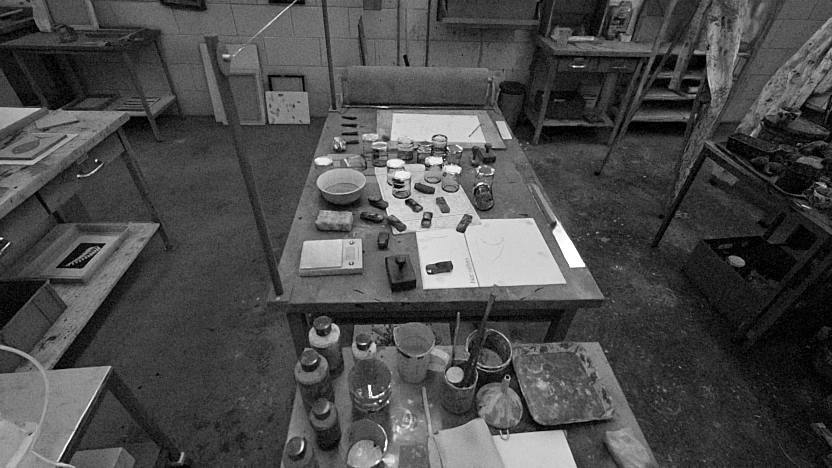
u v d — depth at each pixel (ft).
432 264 3.629
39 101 11.371
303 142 11.718
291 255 3.732
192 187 9.641
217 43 2.079
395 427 2.892
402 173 4.446
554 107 11.727
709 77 7.521
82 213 8.086
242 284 7.193
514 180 4.942
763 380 5.992
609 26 11.083
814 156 5.898
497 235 4.067
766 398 5.763
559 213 9.269
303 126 12.596
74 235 7.044
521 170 5.127
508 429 2.898
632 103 11.881
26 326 5.153
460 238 4.009
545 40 11.003
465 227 4.078
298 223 4.120
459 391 2.790
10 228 4.522
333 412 2.611
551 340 3.951
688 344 6.467
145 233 7.186
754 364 6.208
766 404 5.689
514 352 3.346
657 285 7.509
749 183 6.138
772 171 6.024
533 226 4.206
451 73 6.557
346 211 4.313
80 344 6.107
